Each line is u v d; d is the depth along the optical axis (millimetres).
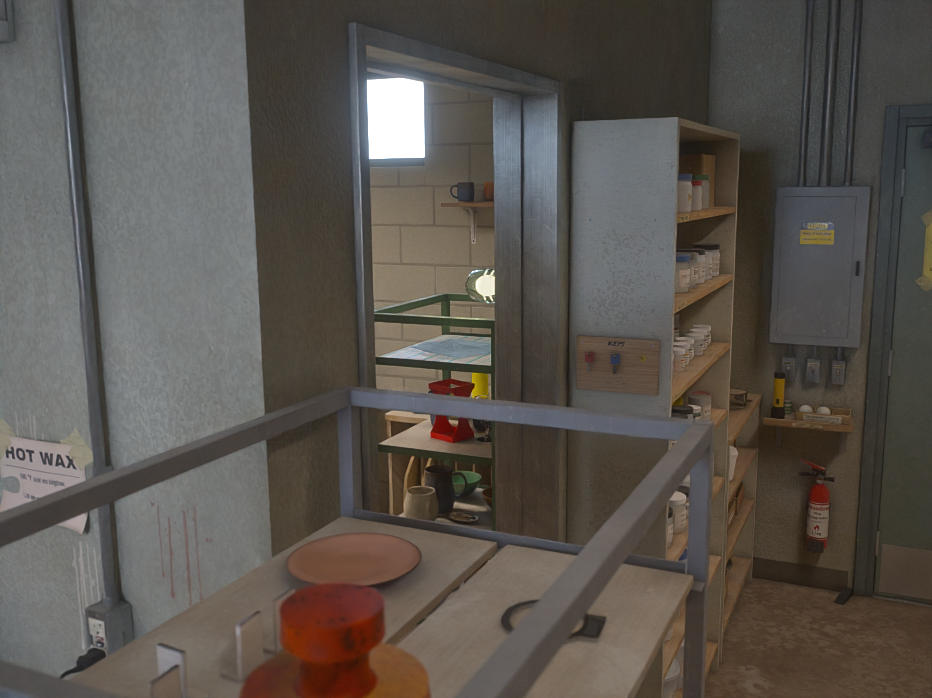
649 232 2311
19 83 1377
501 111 2289
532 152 2272
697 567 1187
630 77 2836
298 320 1338
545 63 2171
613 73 2671
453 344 2971
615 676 935
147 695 910
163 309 1328
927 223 3682
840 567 4049
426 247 4671
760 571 4203
